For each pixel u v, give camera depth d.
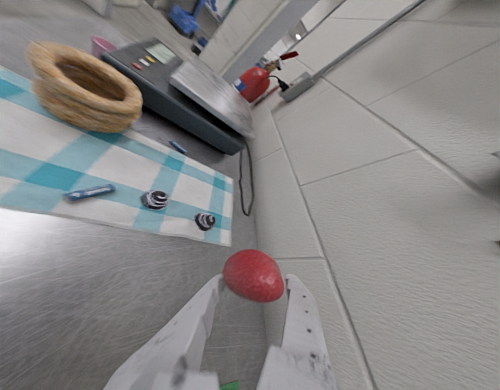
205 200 0.334
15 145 0.183
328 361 0.053
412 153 0.267
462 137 0.234
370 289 0.222
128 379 0.050
